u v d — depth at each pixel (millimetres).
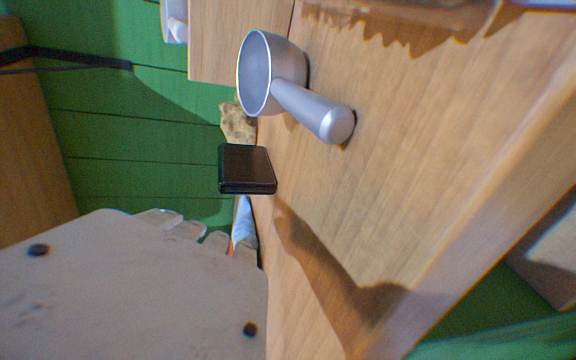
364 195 126
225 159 303
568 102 59
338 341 143
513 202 78
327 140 133
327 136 131
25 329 53
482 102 73
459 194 78
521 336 327
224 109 424
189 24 243
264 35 182
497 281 340
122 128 546
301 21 232
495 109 70
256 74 238
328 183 164
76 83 481
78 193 606
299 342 199
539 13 61
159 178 634
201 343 69
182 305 78
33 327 54
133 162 595
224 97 559
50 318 57
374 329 115
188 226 158
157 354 61
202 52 258
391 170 108
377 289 113
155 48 479
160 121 556
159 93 524
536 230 342
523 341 348
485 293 318
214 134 603
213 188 689
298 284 207
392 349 133
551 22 59
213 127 592
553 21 59
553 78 58
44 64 453
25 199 441
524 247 354
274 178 289
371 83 125
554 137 65
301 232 206
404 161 101
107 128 539
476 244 88
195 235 151
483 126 72
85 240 85
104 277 75
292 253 225
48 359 50
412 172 97
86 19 432
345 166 145
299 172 218
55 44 441
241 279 105
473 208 76
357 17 140
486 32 73
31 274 65
